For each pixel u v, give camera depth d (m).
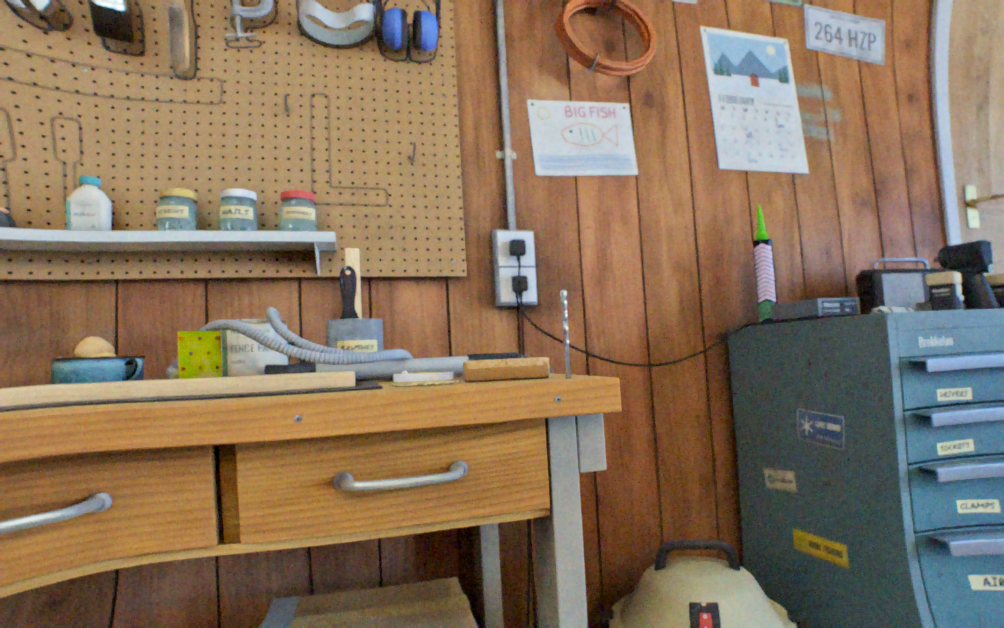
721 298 1.431
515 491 0.658
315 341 1.152
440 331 1.226
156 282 1.079
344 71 1.190
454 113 1.250
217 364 0.833
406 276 1.192
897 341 0.963
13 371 1.004
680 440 1.364
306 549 1.113
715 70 1.489
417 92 1.230
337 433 0.565
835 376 1.076
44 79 1.037
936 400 0.978
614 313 1.345
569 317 1.311
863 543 1.012
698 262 1.422
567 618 0.664
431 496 0.631
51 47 1.046
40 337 1.018
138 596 1.025
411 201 1.206
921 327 0.982
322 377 0.671
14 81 1.027
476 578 1.163
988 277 1.220
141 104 1.073
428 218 1.213
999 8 1.802
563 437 0.682
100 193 0.987
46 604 0.995
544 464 0.671
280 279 1.145
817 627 1.123
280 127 1.144
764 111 1.522
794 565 1.186
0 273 0.990
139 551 0.547
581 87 1.373
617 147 1.383
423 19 1.158
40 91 1.033
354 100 1.191
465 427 0.648
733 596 0.951
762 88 1.528
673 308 1.391
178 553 0.566
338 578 1.124
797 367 1.175
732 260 1.450
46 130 1.028
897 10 1.702
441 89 1.246
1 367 1.001
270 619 0.938
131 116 1.067
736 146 1.482
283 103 1.150
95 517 0.539
